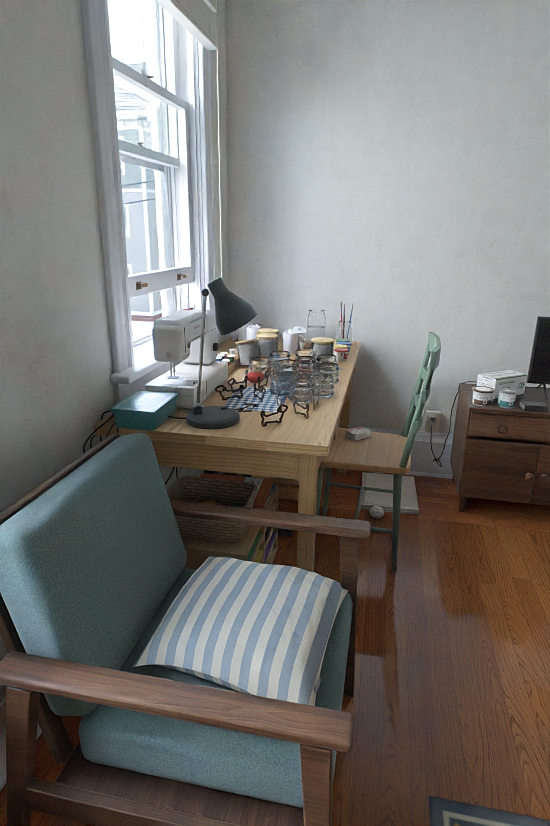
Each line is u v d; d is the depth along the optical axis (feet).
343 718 2.782
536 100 7.857
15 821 3.416
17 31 3.966
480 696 5.242
